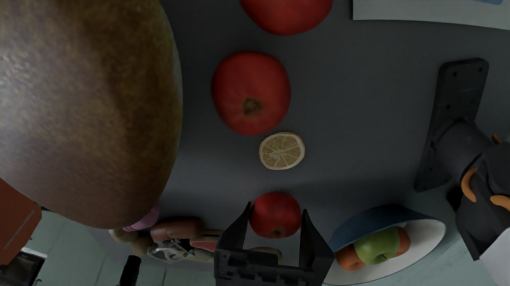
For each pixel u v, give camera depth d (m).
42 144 0.115
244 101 0.152
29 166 0.129
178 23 0.163
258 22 0.129
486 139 0.170
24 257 1.057
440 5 0.139
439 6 0.140
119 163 0.121
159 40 0.105
